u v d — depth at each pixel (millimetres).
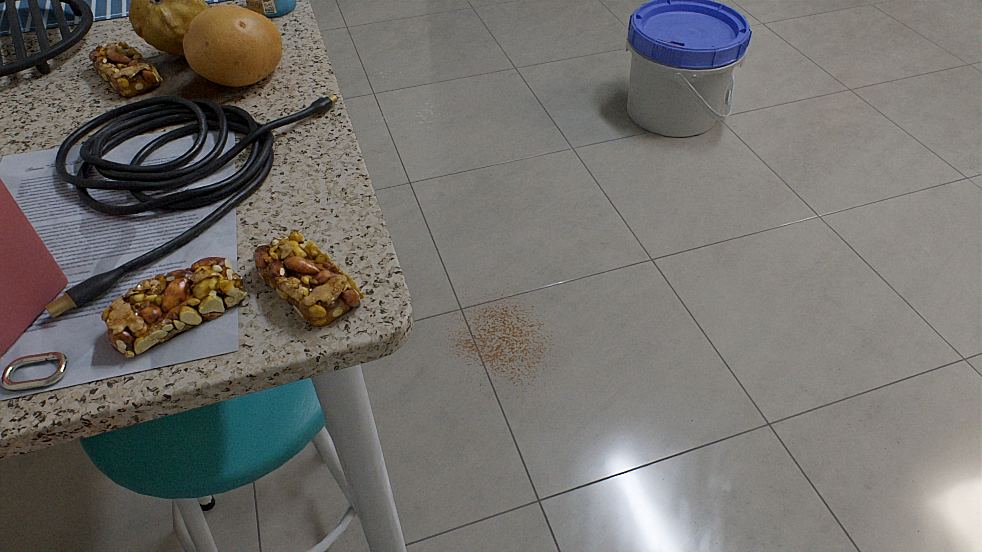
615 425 1237
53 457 1197
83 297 423
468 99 2001
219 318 422
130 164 522
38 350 406
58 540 1094
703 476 1167
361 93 2026
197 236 475
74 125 572
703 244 1567
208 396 396
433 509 1128
